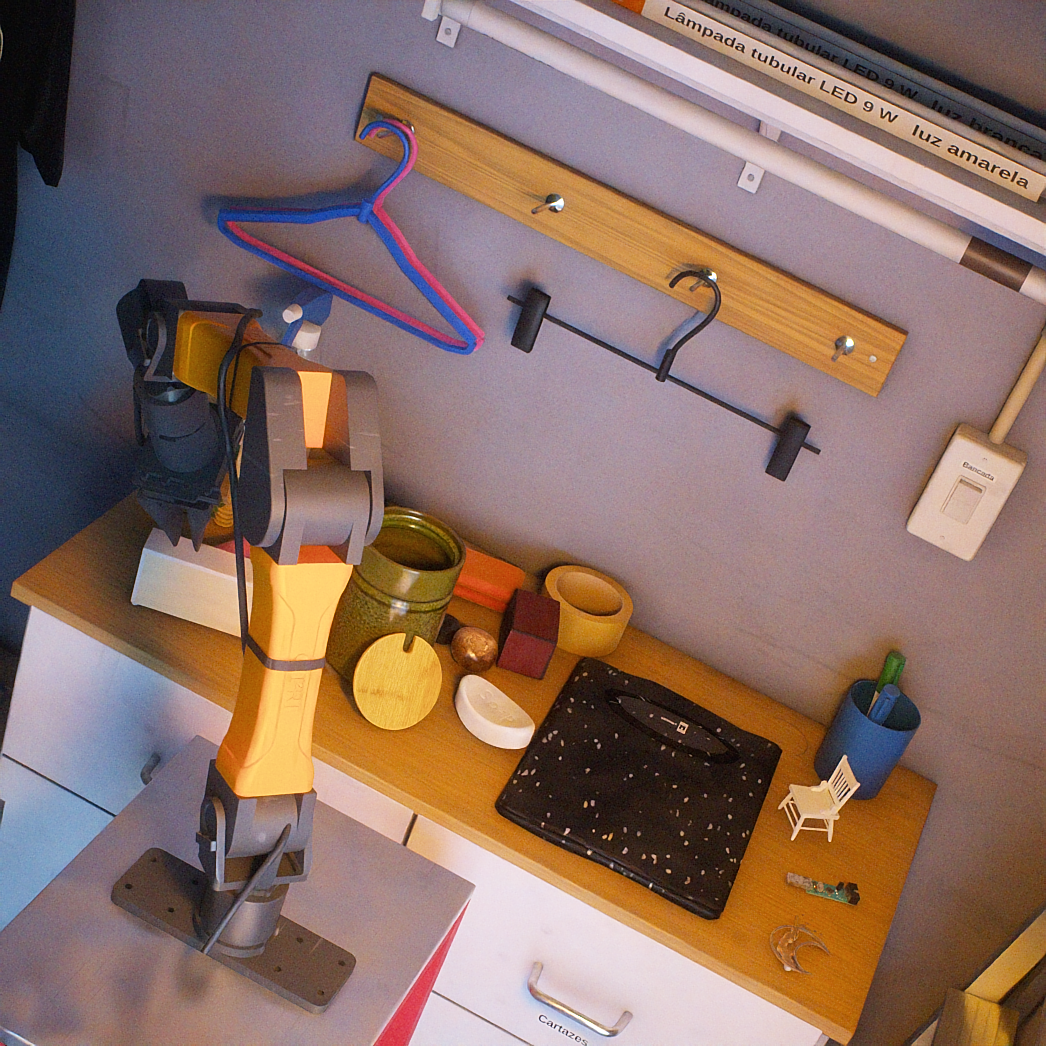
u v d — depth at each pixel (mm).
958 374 1799
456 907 1636
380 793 1731
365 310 1926
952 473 1812
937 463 1850
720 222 1812
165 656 1759
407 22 1829
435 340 1912
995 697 1949
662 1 1574
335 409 1361
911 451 1853
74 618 1765
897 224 1614
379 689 1764
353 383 1349
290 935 1532
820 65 1560
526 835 1730
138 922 1503
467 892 1655
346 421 1347
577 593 2041
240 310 1511
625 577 2040
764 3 1643
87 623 1762
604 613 2039
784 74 1567
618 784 1803
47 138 1945
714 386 1896
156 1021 1432
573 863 1722
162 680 1761
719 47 1575
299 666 1389
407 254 1902
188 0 1901
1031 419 1795
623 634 2042
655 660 2023
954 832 2045
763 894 1777
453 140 1856
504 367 1971
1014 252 1725
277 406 1316
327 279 1950
